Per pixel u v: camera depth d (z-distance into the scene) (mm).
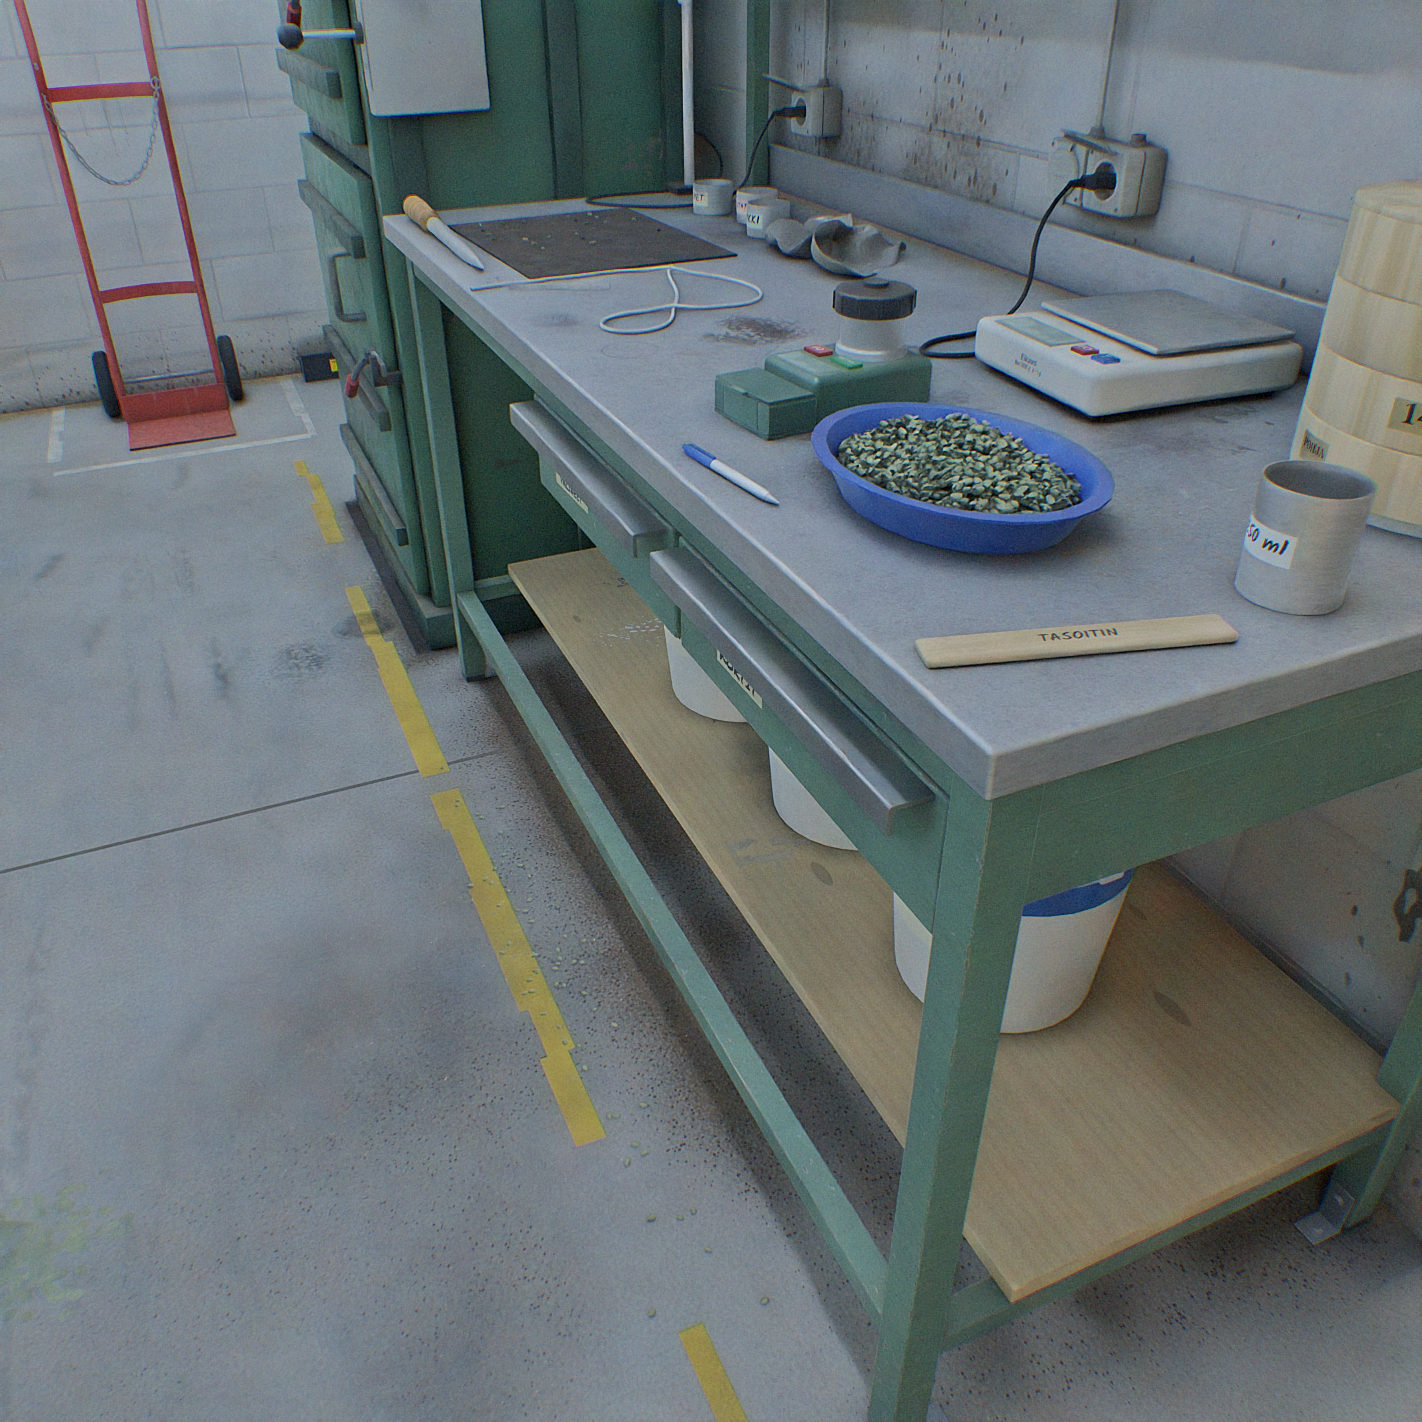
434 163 2035
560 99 2042
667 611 1165
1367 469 862
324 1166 1426
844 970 1390
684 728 1819
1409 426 828
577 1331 1253
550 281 1536
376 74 1871
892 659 722
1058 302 1196
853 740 817
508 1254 1328
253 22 3523
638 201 2012
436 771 2107
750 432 1056
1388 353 823
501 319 1385
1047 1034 1305
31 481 3282
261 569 2797
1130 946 1418
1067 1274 1086
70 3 3320
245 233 3799
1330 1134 1189
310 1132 1467
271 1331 1253
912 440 944
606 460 1228
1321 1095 1230
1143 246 1379
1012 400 1125
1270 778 880
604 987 1671
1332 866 1330
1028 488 850
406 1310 1273
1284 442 1030
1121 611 771
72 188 3305
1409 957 1259
